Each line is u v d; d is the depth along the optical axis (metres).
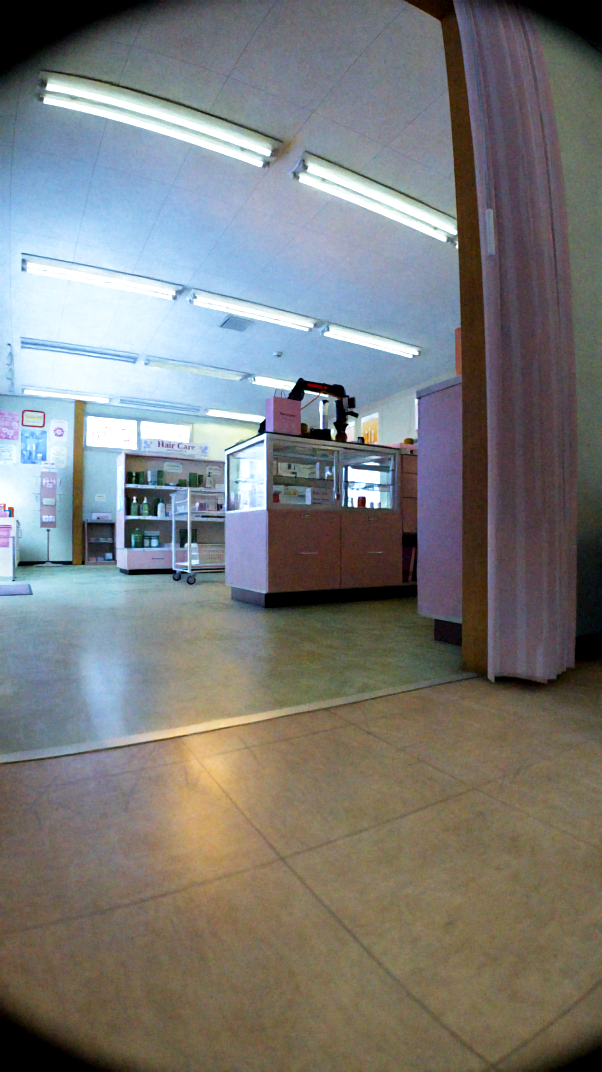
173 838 0.560
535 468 1.094
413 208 3.024
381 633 1.890
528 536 1.108
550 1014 0.311
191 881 0.483
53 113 2.145
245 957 0.383
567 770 0.730
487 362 1.147
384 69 2.006
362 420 7.822
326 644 1.686
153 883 0.476
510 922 0.419
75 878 0.474
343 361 5.904
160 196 2.907
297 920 0.431
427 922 0.426
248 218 3.177
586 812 0.605
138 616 2.308
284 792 0.681
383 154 2.582
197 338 5.193
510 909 0.437
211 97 2.160
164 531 5.663
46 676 1.245
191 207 3.036
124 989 0.339
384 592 3.053
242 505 4.692
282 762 0.778
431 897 0.461
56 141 2.351
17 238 3.219
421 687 1.178
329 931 0.417
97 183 2.738
